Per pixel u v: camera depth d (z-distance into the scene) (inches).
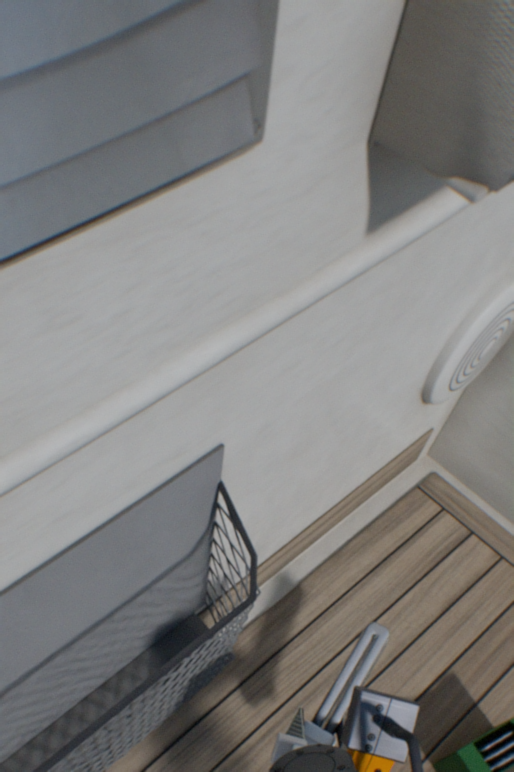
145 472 15.41
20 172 7.54
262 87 9.59
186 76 8.36
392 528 33.66
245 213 11.45
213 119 9.15
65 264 9.49
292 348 16.22
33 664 18.57
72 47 7.18
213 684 28.97
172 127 8.81
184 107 8.82
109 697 24.05
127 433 13.71
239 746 27.87
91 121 7.83
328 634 30.59
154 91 8.17
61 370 10.99
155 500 16.52
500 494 34.09
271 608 30.95
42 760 22.84
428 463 36.08
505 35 10.65
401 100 11.75
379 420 25.63
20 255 8.60
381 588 31.98
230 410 16.22
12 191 7.87
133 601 20.48
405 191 14.75
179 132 8.90
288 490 23.86
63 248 9.27
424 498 34.70
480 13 10.69
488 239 20.24
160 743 27.59
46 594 16.05
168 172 9.02
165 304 11.66
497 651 31.01
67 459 12.88
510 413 30.62
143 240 10.22
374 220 14.67
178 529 18.88
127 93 7.98
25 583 14.95
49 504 13.56
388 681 29.80
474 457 33.89
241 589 19.74
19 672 18.30
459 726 29.15
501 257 22.19
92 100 7.76
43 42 7.01
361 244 15.00
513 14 10.52
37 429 11.63
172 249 10.81
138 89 8.04
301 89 10.48
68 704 23.30
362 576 32.22
